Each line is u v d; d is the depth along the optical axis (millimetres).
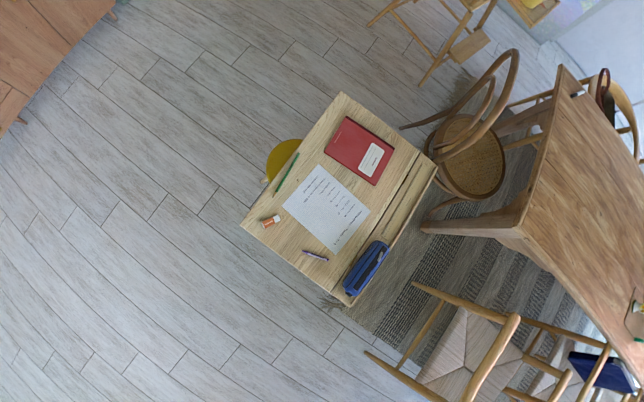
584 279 627
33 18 1071
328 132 889
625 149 704
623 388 596
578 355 797
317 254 831
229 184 1449
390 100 1527
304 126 1498
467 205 1428
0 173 1456
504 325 683
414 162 880
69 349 1304
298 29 1595
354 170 861
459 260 1379
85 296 1354
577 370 831
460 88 1544
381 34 1598
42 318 1328
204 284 1372
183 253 1396
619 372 596
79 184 1447
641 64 1098
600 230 653
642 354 559
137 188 1444
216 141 1484
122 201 1434
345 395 1277
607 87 763
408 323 1328
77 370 1286
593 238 649
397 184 864
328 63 1559
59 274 1369
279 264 1388
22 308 1333
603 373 682
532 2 766
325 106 1517
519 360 871
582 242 648
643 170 1483
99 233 1407
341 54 1570
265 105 1516
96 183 1448
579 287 624
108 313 1342
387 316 1336
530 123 970
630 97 1336
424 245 1393
